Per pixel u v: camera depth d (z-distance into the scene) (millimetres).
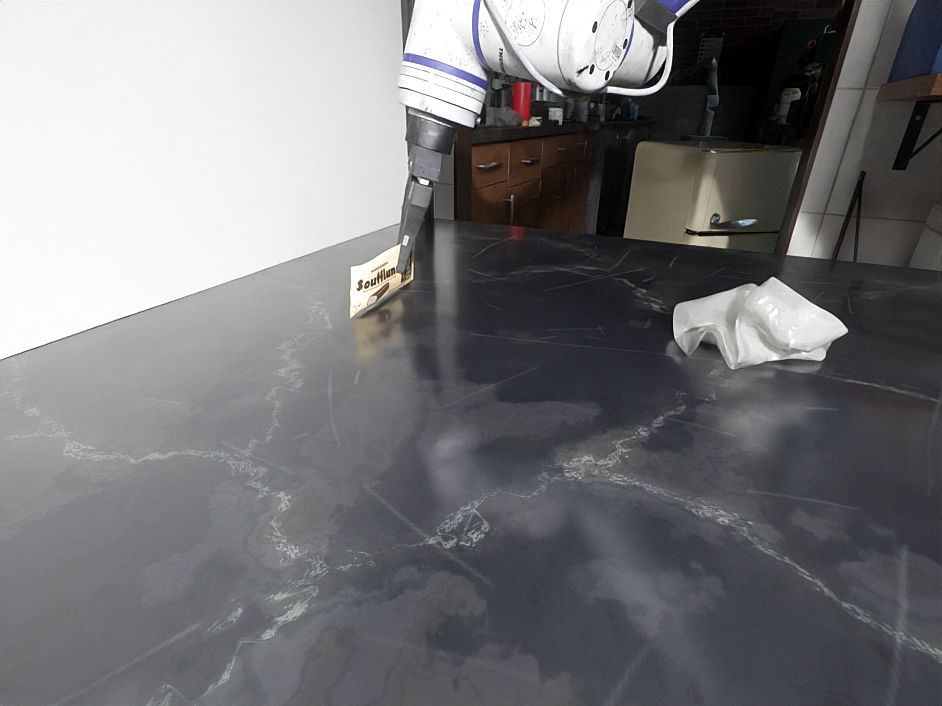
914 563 267
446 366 465
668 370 465
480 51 497
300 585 249
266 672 210
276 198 730
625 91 512
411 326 549
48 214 476
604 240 936
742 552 272
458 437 364
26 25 435
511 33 455
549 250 861
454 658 217
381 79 904
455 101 530
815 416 397
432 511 296
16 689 203
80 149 490
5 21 422
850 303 640
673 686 208
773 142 2871
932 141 994
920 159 1013
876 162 1043
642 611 239
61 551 266
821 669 215
